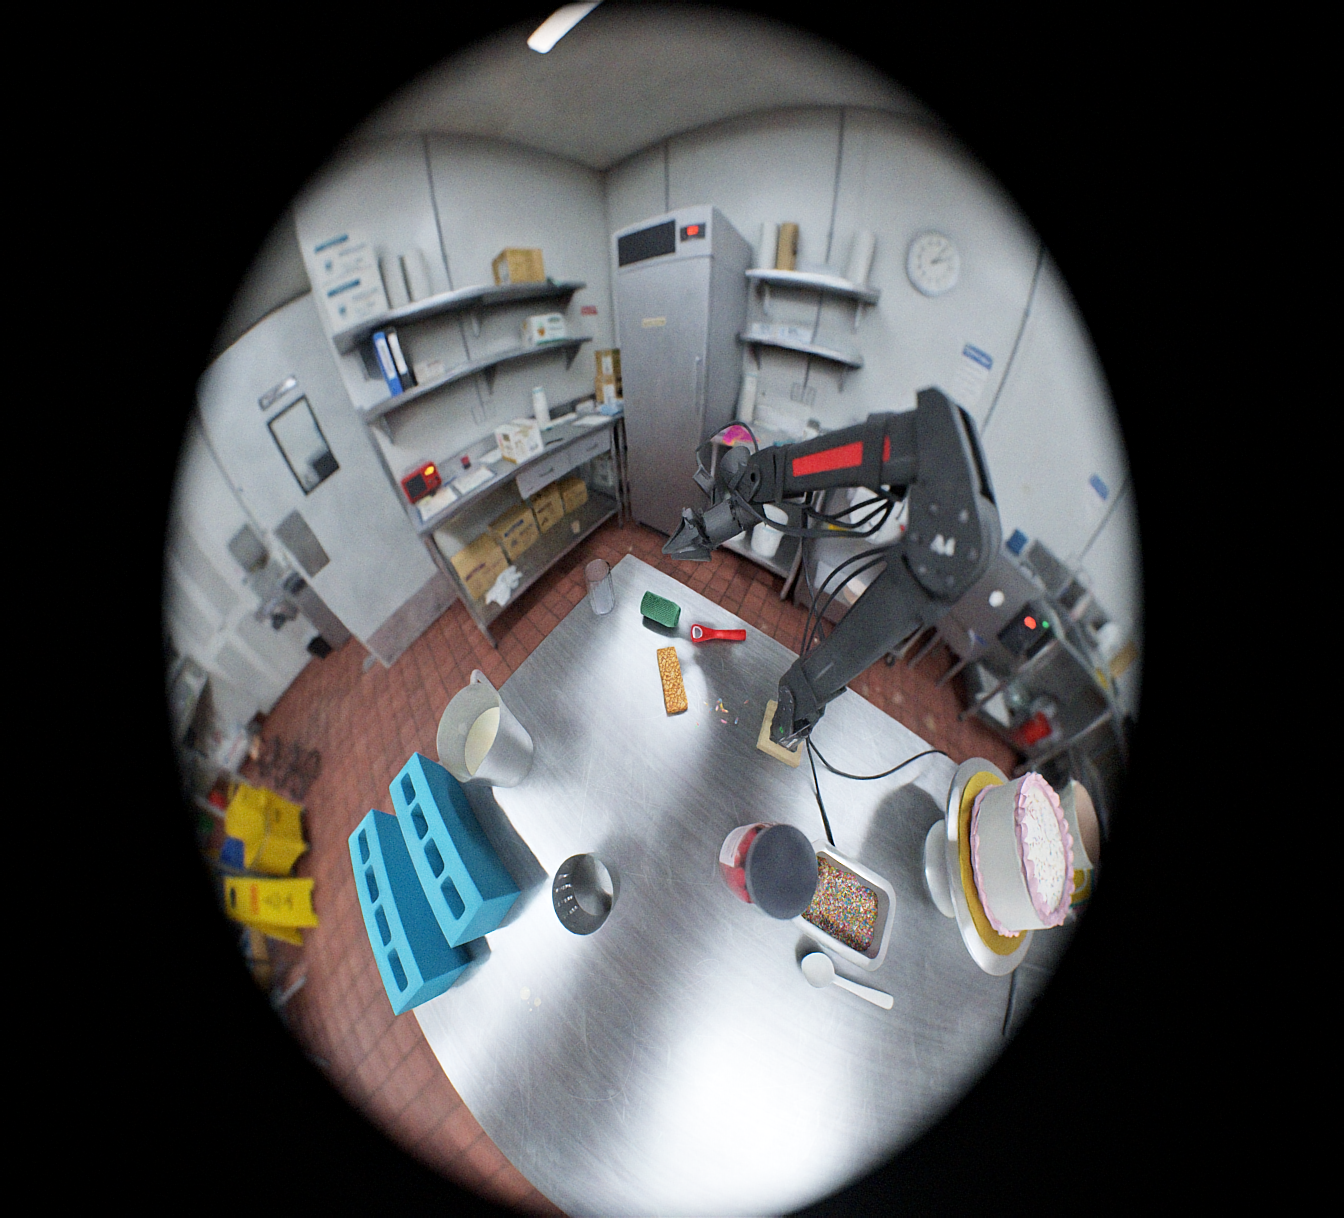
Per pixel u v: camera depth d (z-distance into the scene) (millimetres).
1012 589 636
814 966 202
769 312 1231
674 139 709
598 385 2005
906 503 880
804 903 170
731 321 1190
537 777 383
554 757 405
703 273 873
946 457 90
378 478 1091
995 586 725
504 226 862
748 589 1907
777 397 1549
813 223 741
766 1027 169
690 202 989
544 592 1953
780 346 1327
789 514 2008
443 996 166
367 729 1211
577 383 1961
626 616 586
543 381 1696
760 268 1011
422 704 1369
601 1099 121
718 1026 179
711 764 394
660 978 222
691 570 2043
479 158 492
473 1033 147
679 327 1116
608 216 1268
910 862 248
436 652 1627
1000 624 742
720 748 409
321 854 661
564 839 329
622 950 244
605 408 1809
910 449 120
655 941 251
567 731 432
